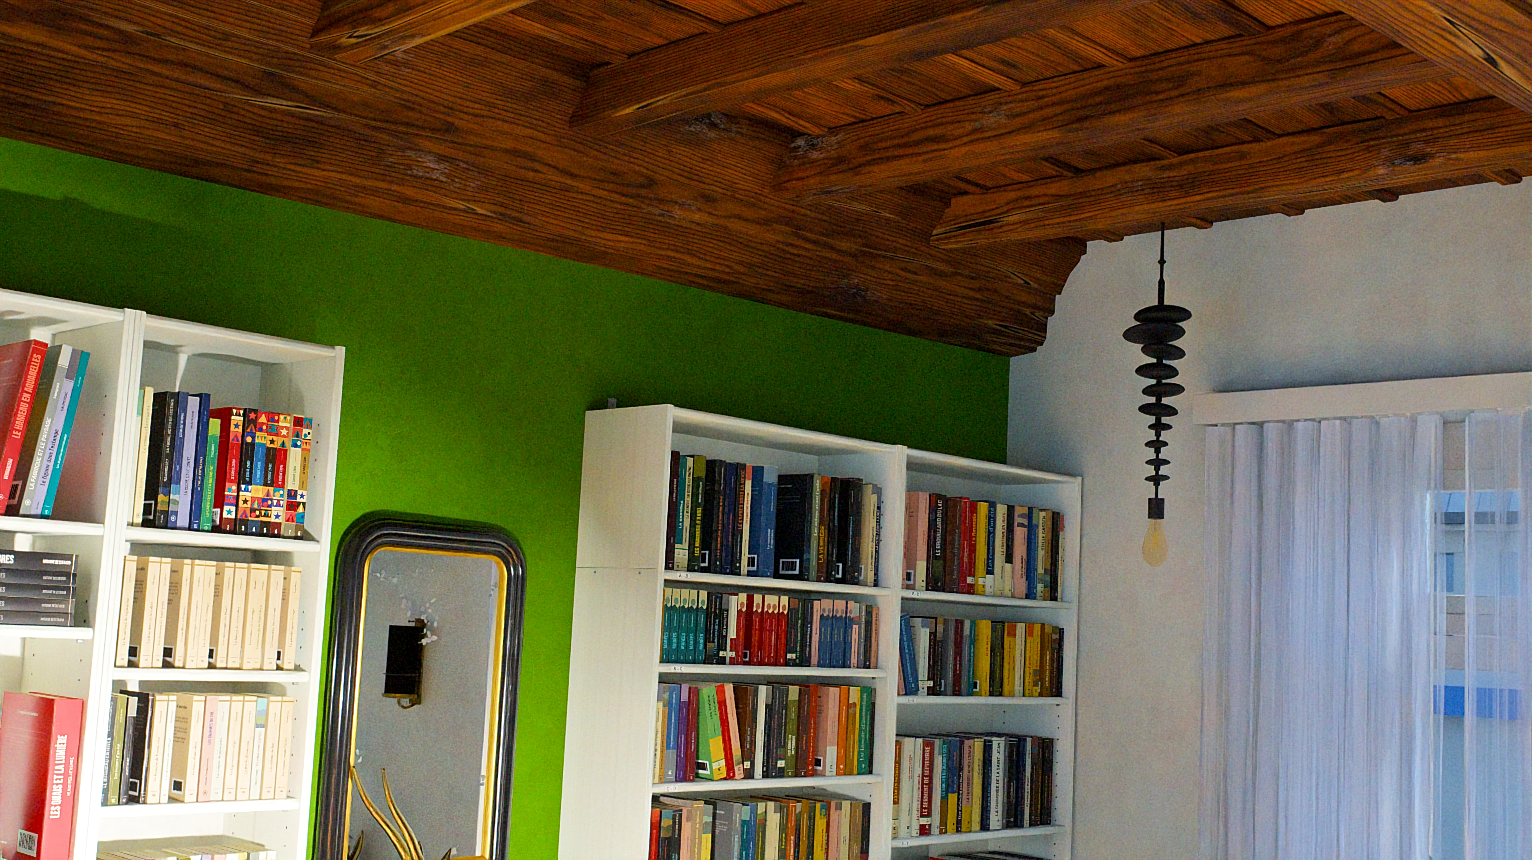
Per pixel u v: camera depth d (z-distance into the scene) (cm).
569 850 370.1
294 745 300.8
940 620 433.6
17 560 265.6
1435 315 413.7
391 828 324.4
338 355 306.3
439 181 342.1
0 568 263.5
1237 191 384.2
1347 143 366.2
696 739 376.1
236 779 291.9
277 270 329.3
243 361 318.8
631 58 345.4
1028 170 417.3
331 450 304.5
